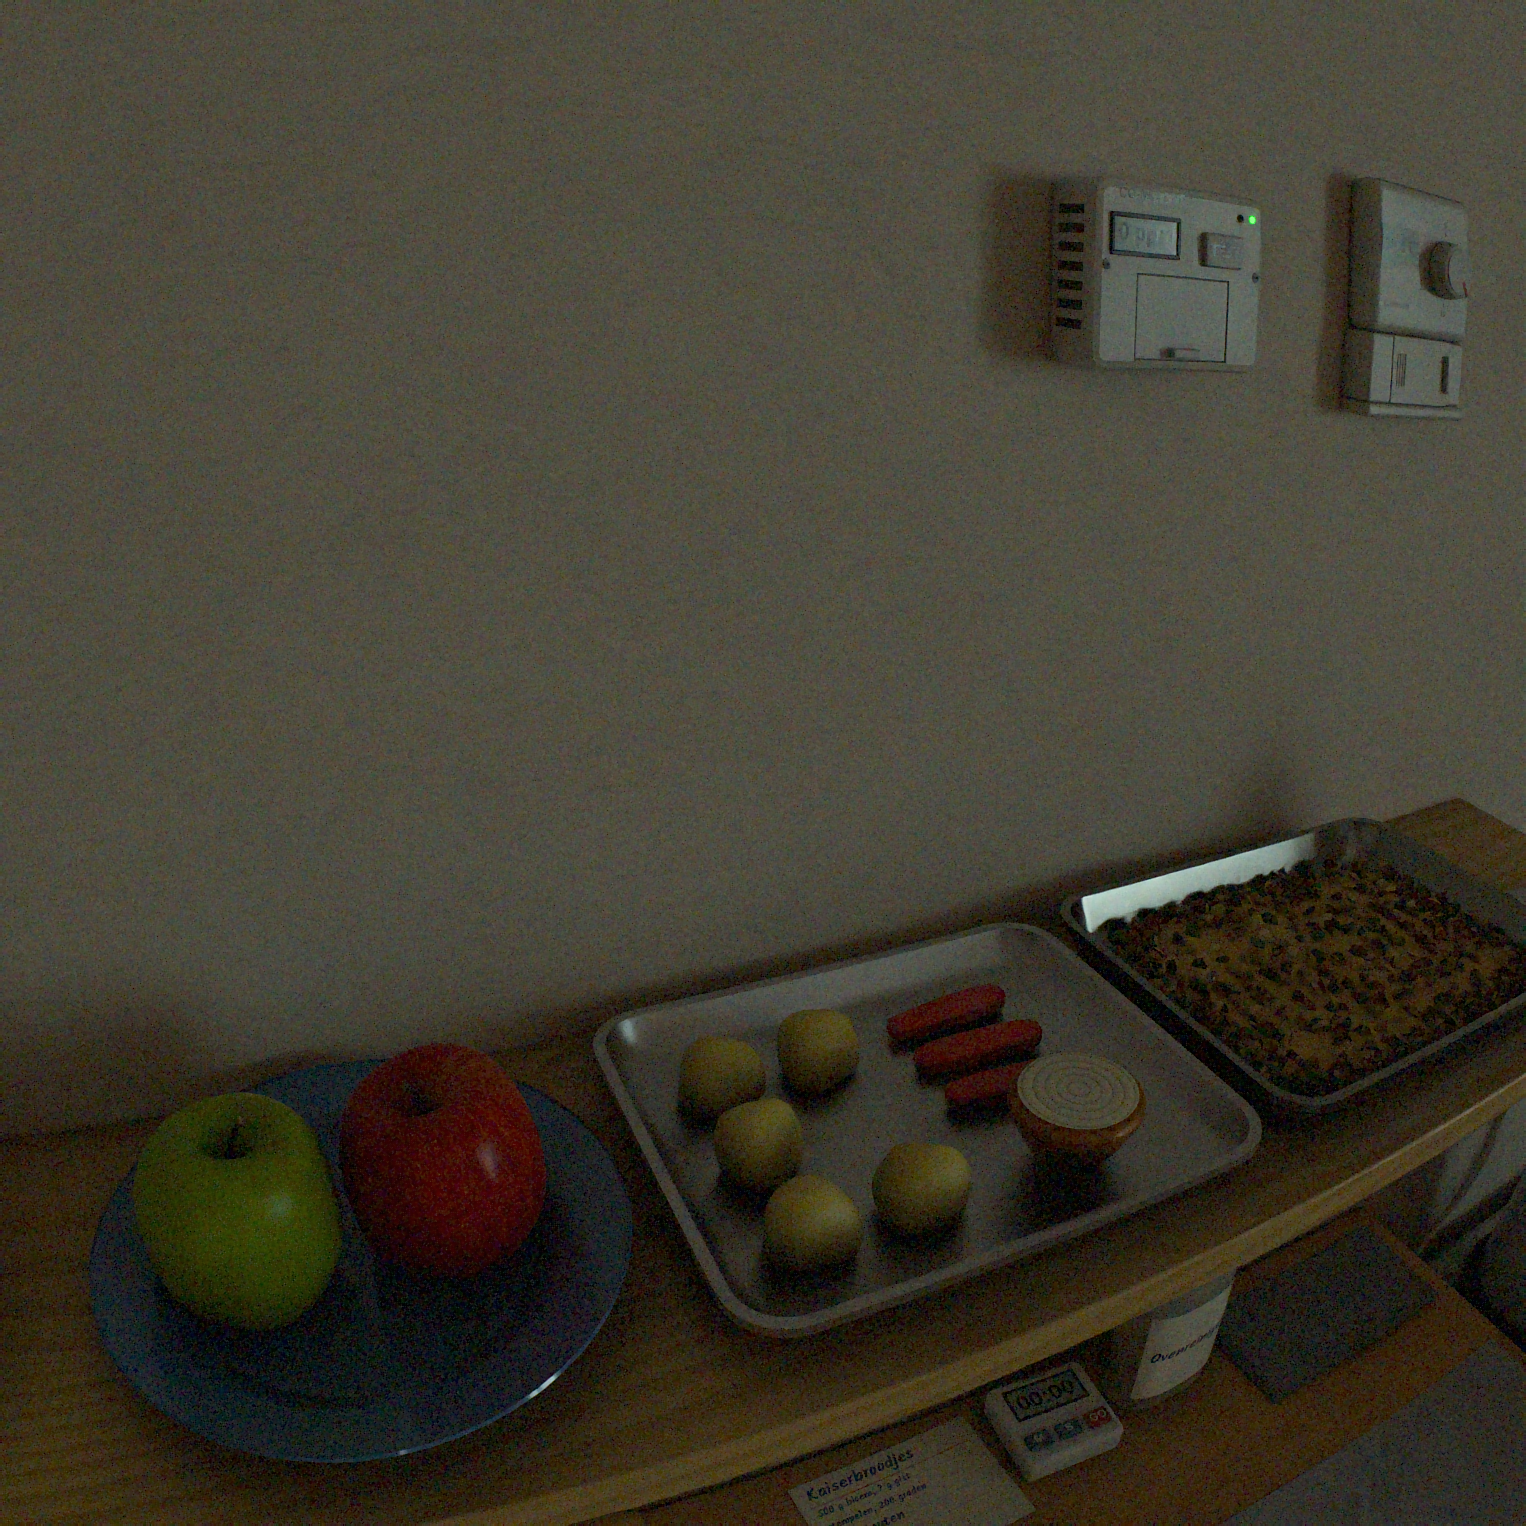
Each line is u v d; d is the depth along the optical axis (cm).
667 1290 40.6
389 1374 35.8
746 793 54.0
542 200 42.2
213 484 41.1
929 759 57.2
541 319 43.8
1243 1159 43.0
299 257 39.6
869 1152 47.0
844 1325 39.0
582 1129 45.6
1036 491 54.5
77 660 41.1
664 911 54.4
